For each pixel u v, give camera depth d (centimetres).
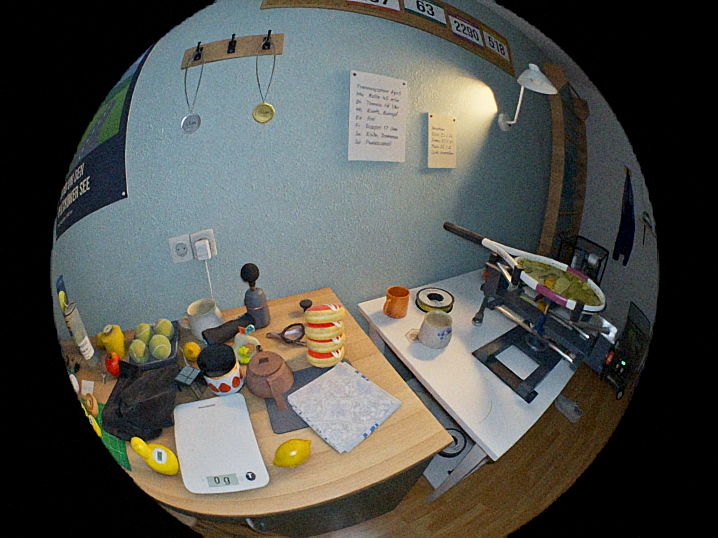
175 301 68.1
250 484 28.4
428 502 79.0
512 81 87.3
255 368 46.4
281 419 42.9
